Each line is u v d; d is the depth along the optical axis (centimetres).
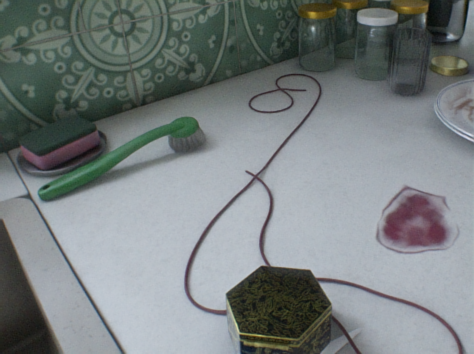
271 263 41.6
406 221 46.5
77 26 61.0
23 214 47.4
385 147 59.6
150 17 68.0
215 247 43.6
